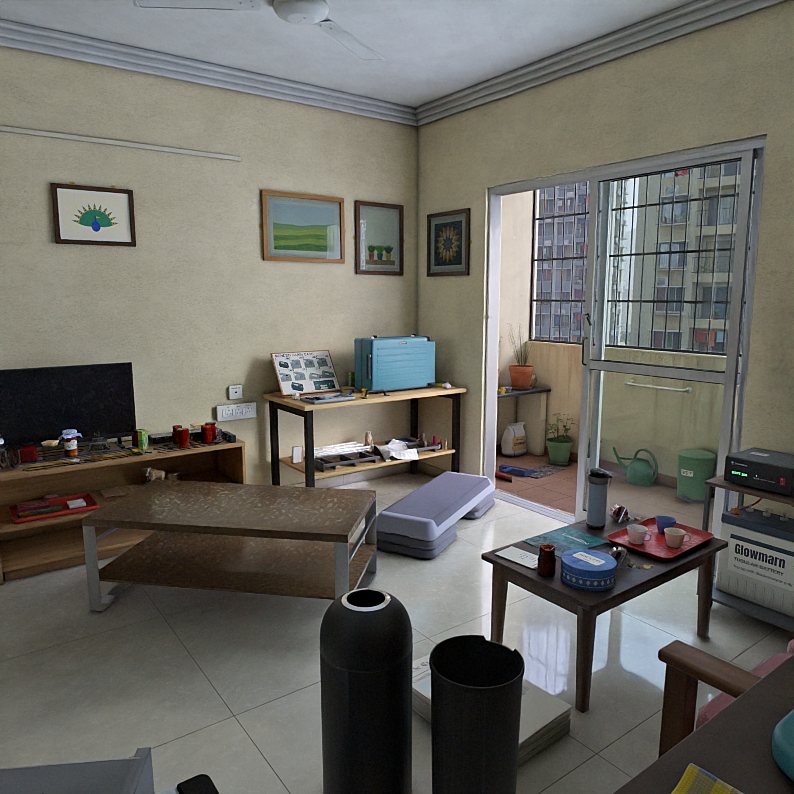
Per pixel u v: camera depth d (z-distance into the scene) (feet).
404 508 11.825
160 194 12.149
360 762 5.246
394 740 5.307
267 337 13.856
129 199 11.775
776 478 8.388
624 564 7.486
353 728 5.205
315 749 6.419
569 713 6.622
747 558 8.982
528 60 11.949
